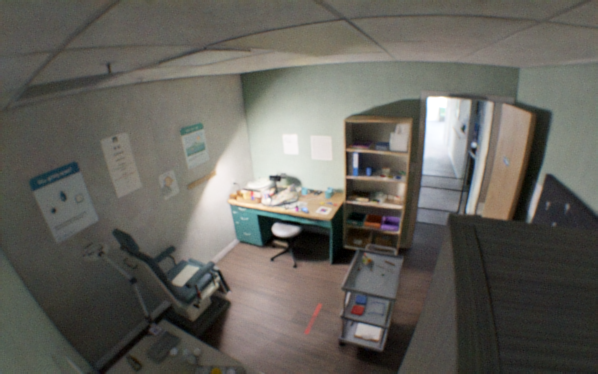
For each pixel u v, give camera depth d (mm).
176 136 2596
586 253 112
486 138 3443
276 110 3402
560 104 1273
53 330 1139
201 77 2769
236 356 2091
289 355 2090
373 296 1700
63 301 1583
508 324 88
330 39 1136
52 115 1430
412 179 2981
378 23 770
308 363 2001
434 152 7399
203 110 2894
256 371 1164
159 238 2532
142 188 2291
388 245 3184
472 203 3933
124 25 474
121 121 1988
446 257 157
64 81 974
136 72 1352
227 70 2581
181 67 1599
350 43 1284
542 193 1457
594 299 83
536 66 1566
